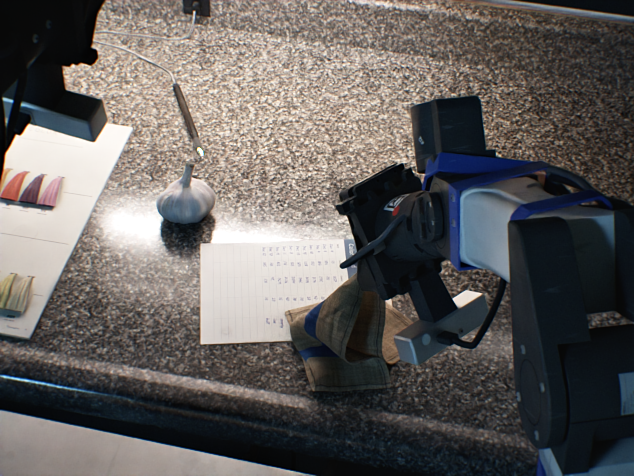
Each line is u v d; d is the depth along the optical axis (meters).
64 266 1.285
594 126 1.479
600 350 0.671
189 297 1.264
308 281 1.283
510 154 1.438
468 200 0.851
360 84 1.524
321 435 1.150
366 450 1.148
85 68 1.531
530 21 1.506
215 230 1.334
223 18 1.588
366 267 1.121
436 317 1.064
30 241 1.309
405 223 1.010
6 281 1.255
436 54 1.560
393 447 1.142
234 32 1.592
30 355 1.202
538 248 0.679
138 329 1.231
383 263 1.052
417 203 0.930
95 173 1.389
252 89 1.511
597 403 0.663
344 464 1.220
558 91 1.526
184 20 1.600
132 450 1.109
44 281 1.269
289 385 1.186
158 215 1.348
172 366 1.199
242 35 1.589
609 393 0.663
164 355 1.208
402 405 1.173
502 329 1.245
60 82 0.937
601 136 1.466
